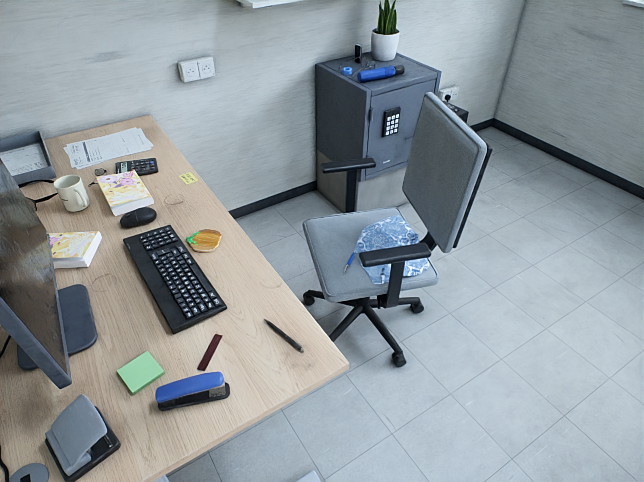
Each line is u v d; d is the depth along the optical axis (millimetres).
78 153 1737
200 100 2107
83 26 1693
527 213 2648
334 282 1587
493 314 2061
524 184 2885
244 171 2473
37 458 849
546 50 2933
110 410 923
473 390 1766
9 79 1660
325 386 1783
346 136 2321
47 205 1477
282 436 1629
